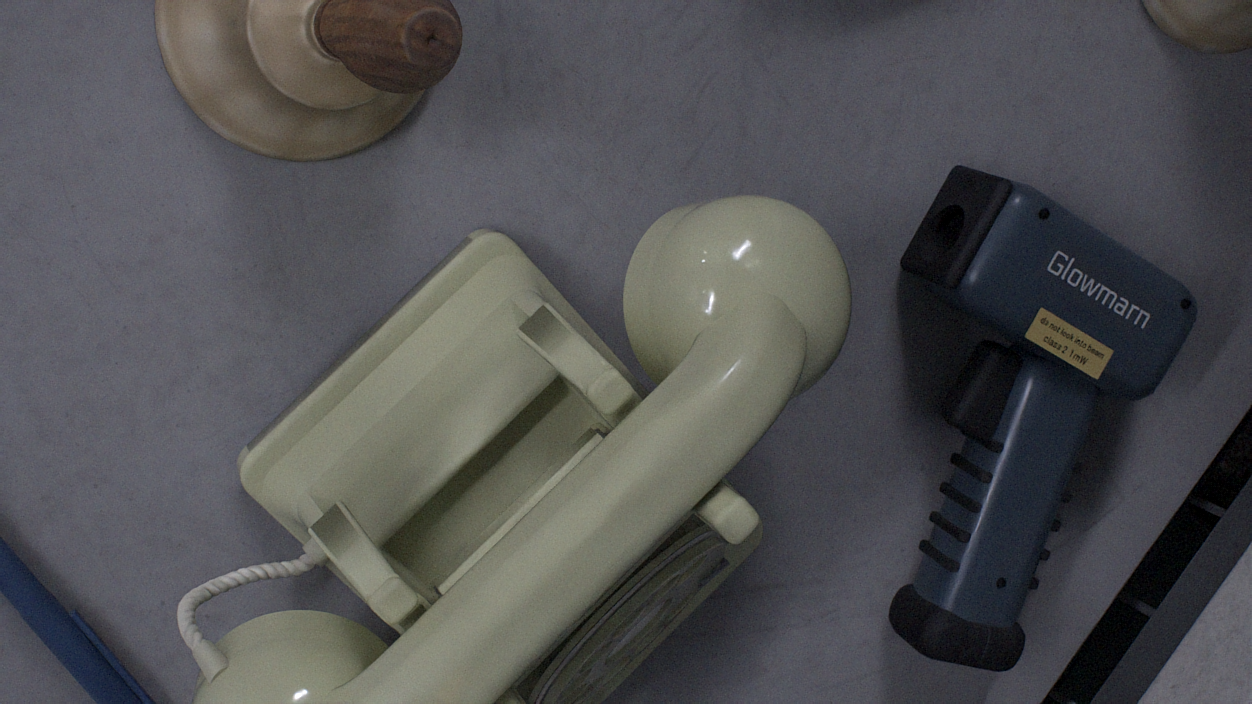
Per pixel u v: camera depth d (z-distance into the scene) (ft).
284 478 1.596
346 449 1.582
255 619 1.510
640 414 1.426
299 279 1.628
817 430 1.864
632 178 1.721
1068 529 2.014
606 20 1.673
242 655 1.462
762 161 1.766
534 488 1.472
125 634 1.650
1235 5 1.832
